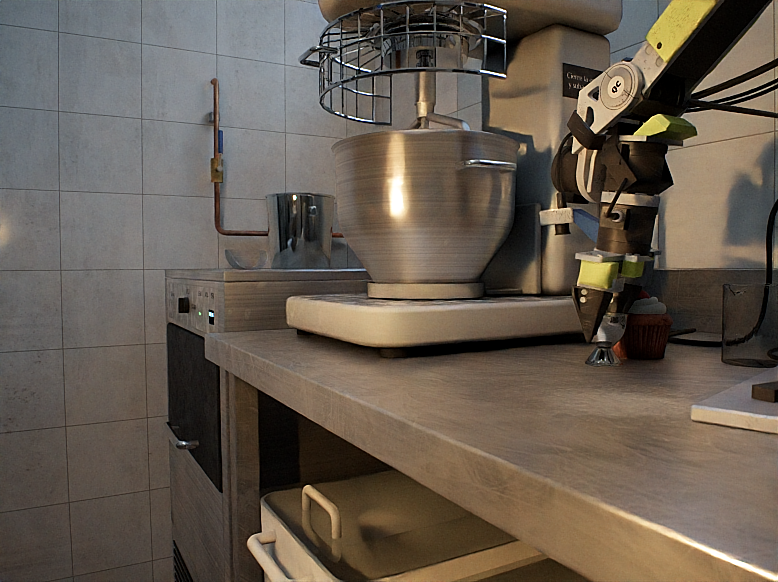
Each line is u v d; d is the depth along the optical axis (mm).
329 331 794
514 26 915
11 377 1489
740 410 394
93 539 1591
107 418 1600
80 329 1562
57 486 1546
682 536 237
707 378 568
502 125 1000
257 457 964
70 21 1523
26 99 1483
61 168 1527
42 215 1511
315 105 1853
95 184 1567
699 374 590
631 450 349
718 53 553
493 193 805
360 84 1923
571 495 289
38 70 1493
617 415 432
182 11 1655
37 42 1489
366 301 804
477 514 354
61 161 1527
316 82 1852
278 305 1081
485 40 758
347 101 1903
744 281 899
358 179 811
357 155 809
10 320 1484
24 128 1484
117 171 1592
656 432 386
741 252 922
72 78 1531
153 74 1626
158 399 1662
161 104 1639
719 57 558
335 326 777
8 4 1454
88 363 1574
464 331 736
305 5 1825
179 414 1413
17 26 1466
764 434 377
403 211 781
